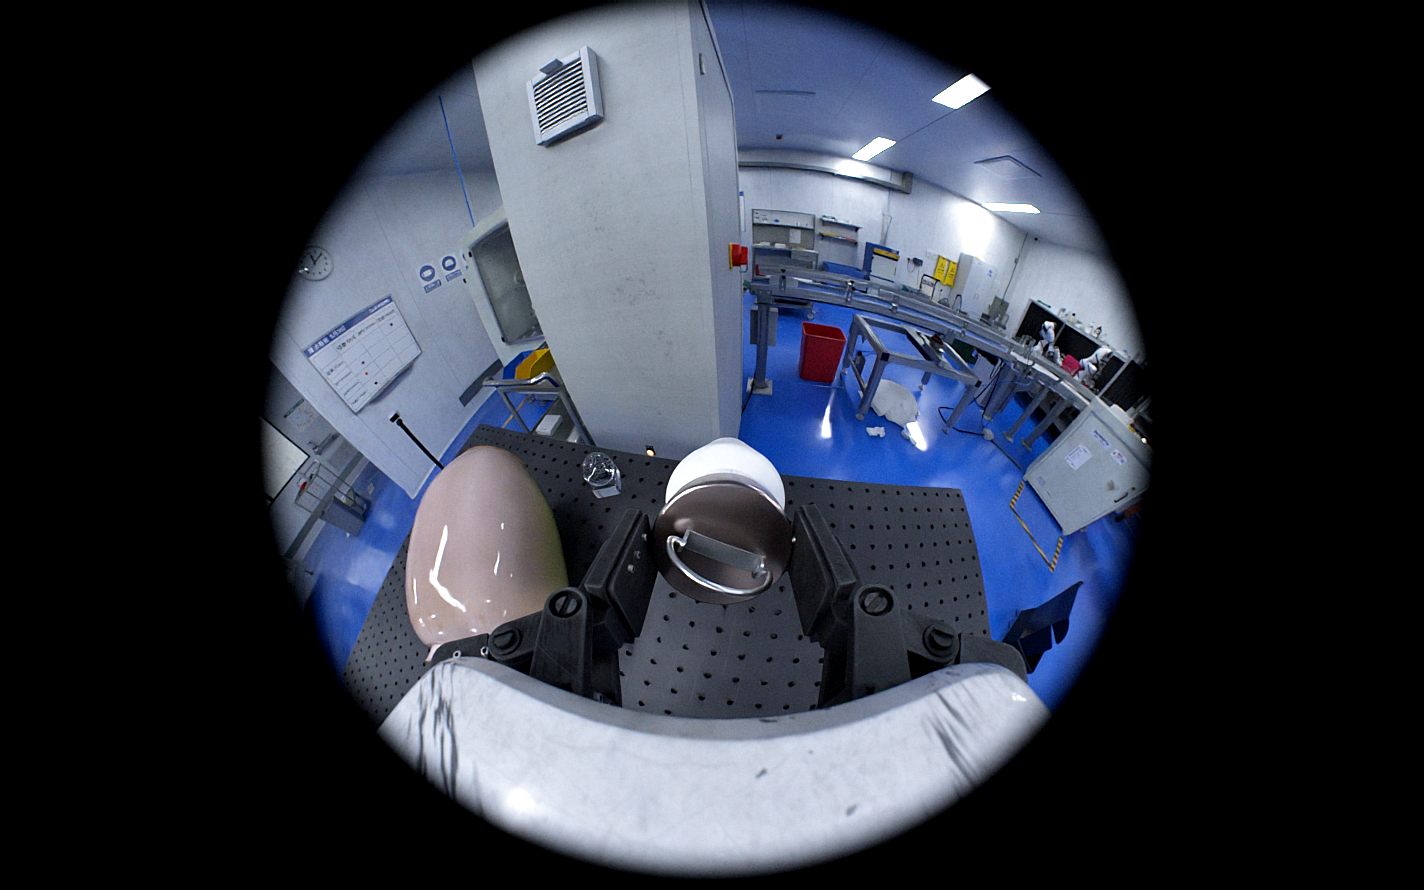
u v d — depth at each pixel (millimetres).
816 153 2115
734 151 503
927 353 1270
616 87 121
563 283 459
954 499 462
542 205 302
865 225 2911
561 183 268
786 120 1271
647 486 597
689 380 624
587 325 546
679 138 209
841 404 1815
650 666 312
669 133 201
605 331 554
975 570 314
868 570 403
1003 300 2427
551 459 670
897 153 1290
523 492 340
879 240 3025
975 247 2090
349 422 640
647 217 338
